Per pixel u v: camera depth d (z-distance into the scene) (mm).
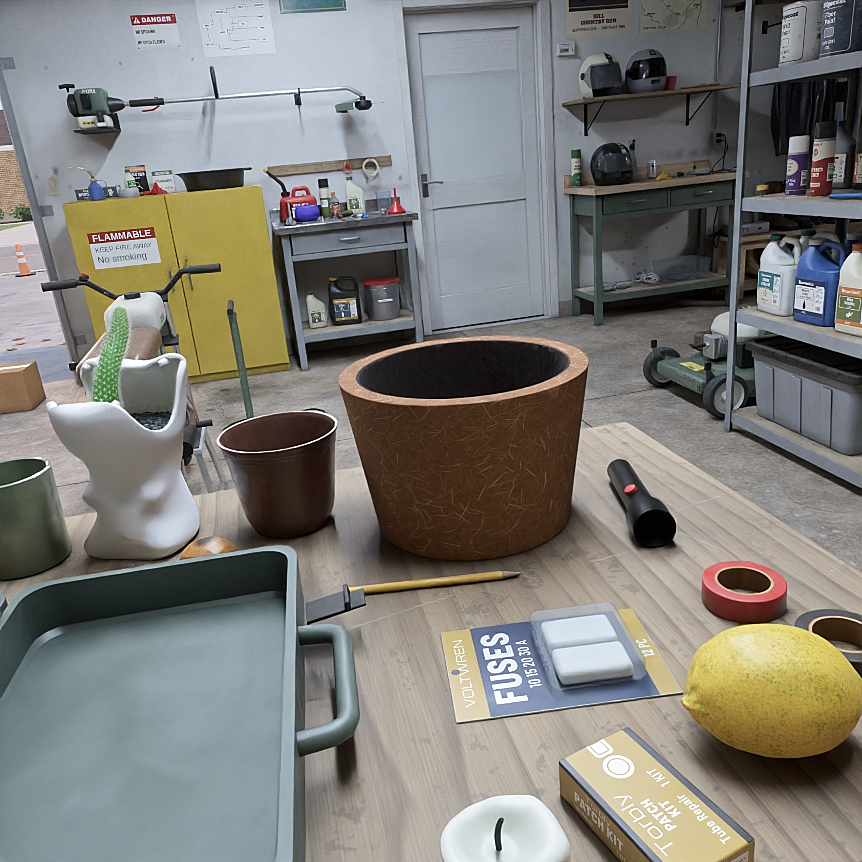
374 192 5078
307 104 4821
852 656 497
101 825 438
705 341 3581
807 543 669
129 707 532
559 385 642
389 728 498
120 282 4470
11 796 466
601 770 418
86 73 4507
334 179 4995
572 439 691
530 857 274
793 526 2429
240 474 737
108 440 690
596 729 481
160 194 4483
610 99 4911
